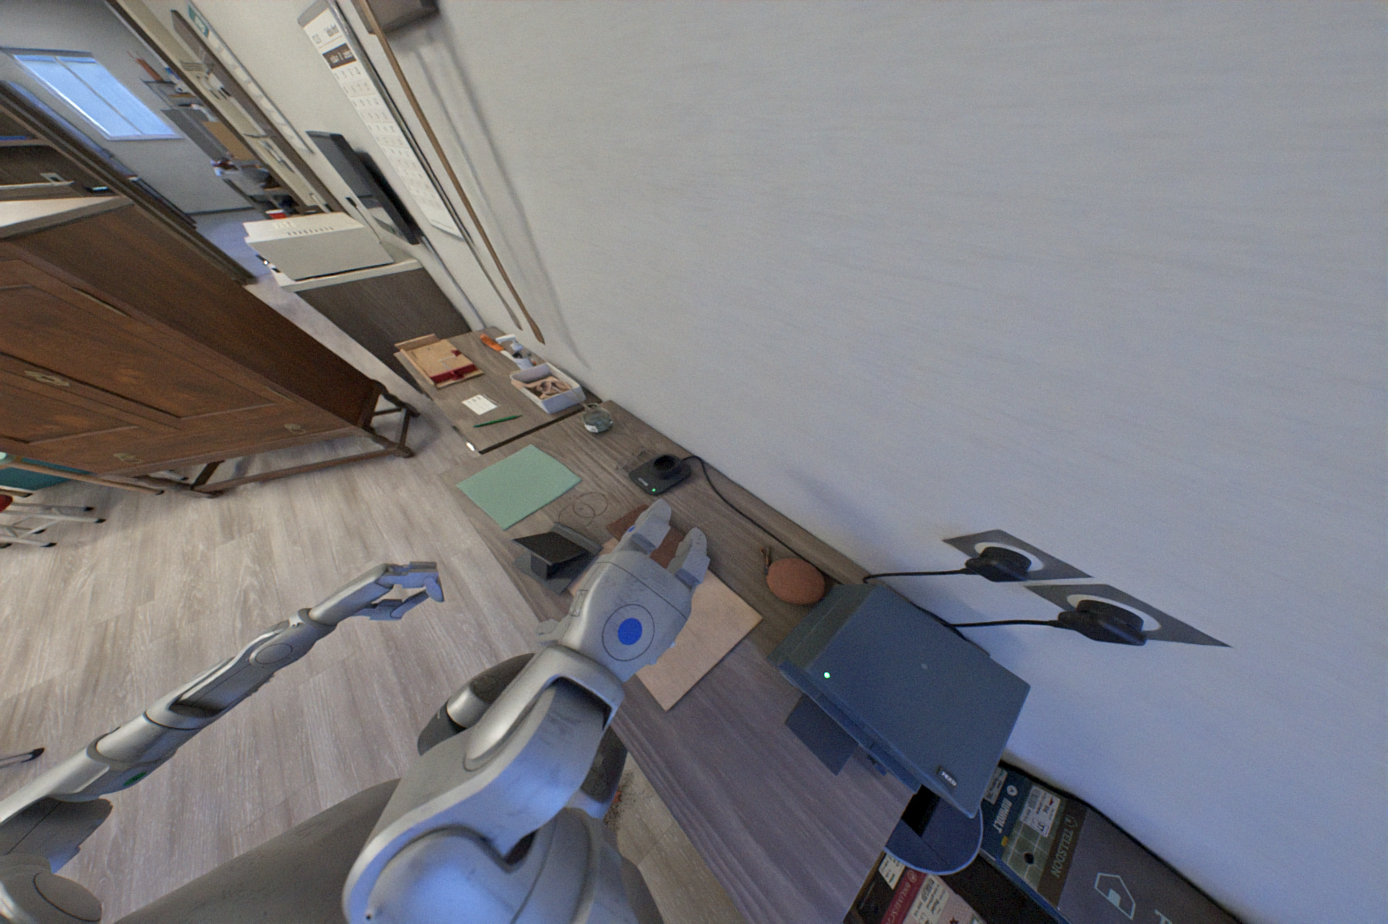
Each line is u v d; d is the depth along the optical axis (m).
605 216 0.380
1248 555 0.194
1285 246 0.124
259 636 0.341
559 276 0.574
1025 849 0.572
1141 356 0.168
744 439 0.521
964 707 0.321
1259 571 0.196
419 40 0.391
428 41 0.381
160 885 0.746
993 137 0.153
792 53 0.179
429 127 0.416
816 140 0.198
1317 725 0.232
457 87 0.403
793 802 0.359
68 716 0.959
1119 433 0.196
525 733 0.133
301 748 0.906
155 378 0.978
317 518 1.422
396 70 0.377
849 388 0.310
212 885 0.192
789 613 0.494
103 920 0.714
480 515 0.619
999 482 0.271
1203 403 0.165
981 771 0.290
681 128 0.249
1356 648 0.189
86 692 0.999
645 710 0.416
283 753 0.899
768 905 0.313
